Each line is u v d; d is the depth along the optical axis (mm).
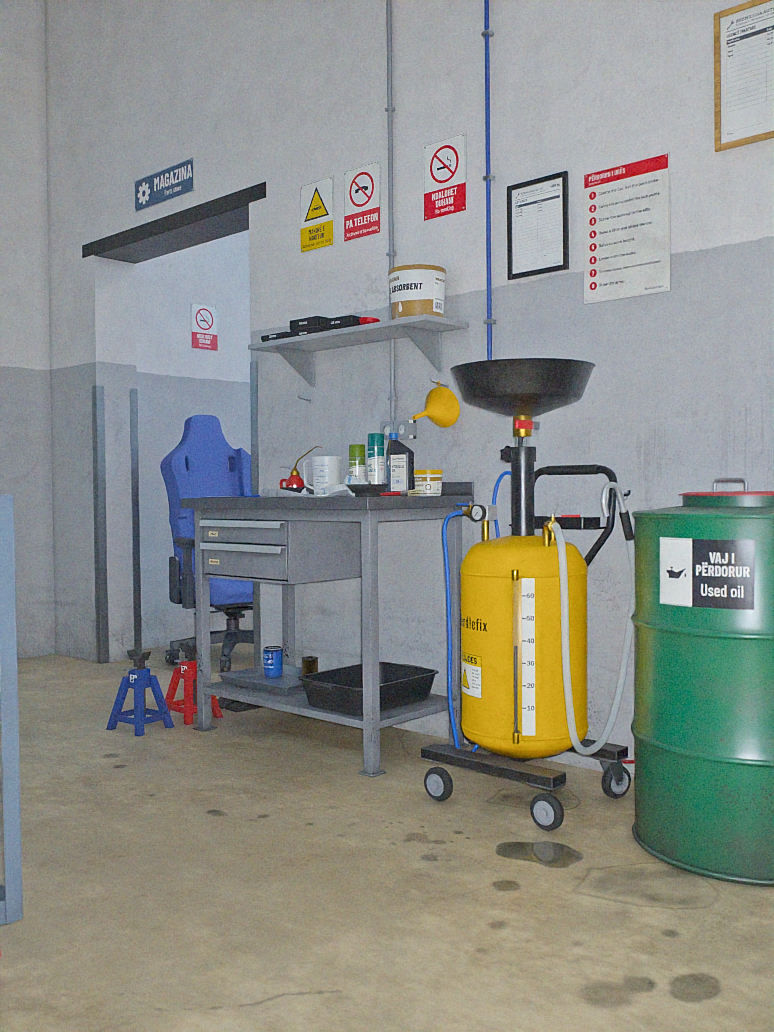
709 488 2844
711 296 2823
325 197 3906
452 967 1842
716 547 2215
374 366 3752
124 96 4887
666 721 2327
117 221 4959
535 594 2637
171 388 5786
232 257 6114
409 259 3615
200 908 2114
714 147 2804
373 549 3086
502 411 2767
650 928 1996
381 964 1856
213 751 3401
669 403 2922
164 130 4659
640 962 1852
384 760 3268
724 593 2207
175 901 2152
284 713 3976
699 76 2829
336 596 3930
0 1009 1701
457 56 3435
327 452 3943
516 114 3271
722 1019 1648
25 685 4601
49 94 5401
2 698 1769
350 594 3875
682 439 2897
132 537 5309
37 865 2366
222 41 4339
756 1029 1616
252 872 2313
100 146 5052
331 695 3245
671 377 2916
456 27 3435
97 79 5057
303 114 3988
